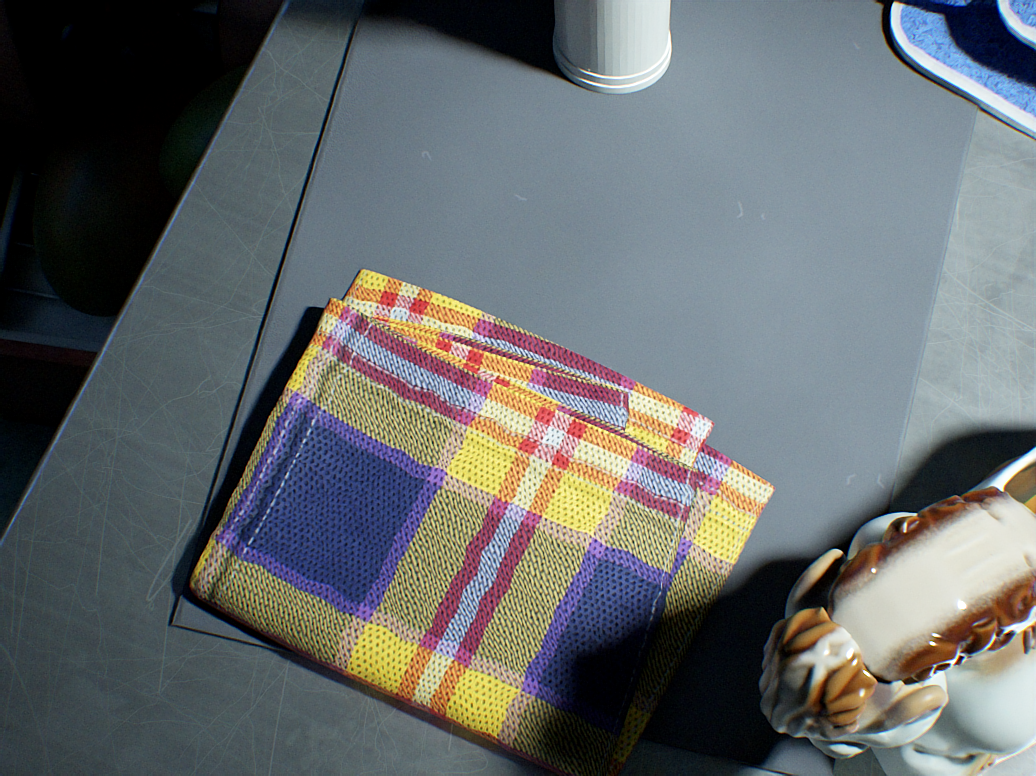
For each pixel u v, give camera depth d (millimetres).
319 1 988
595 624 896
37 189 1706
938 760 857
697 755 891
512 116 969
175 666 903
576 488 911
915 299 943
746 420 928
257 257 953
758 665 899
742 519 914
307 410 917
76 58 1652
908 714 778
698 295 944
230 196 962
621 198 957
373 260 950
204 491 924
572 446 916
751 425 928
